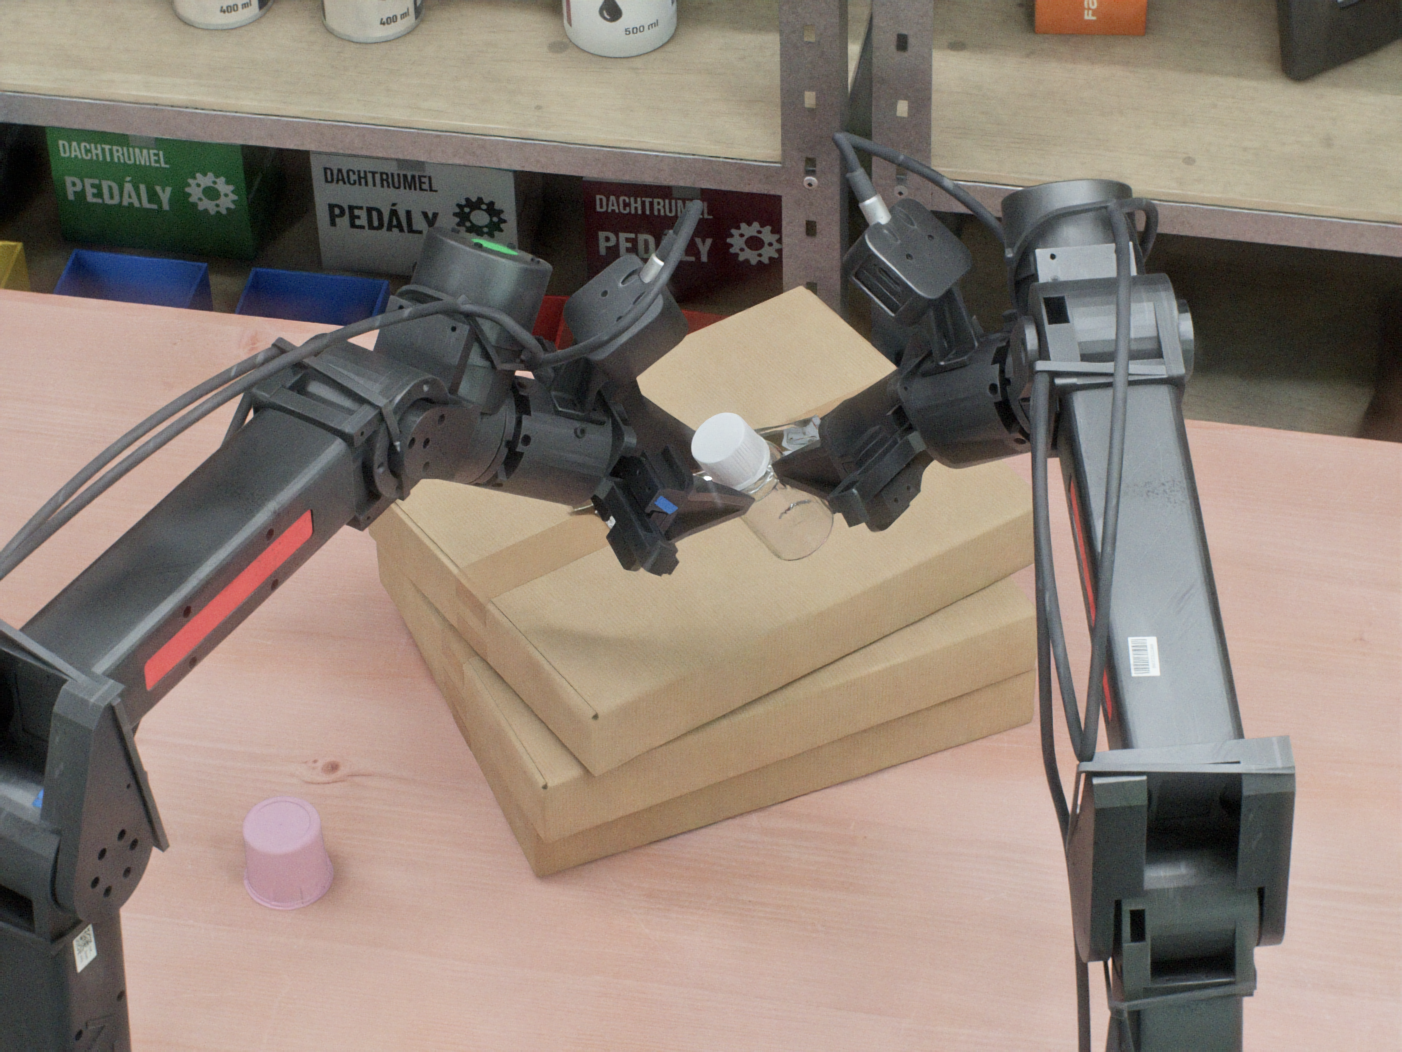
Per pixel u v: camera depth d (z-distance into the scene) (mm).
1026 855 2307
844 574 2265
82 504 1778
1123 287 1764
